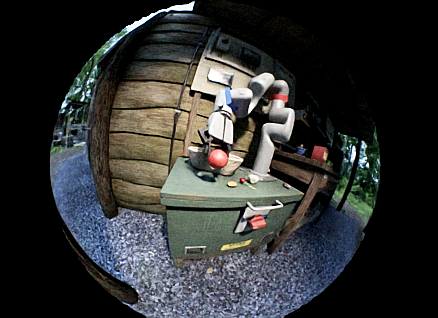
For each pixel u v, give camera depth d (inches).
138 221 25.18
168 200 8.89
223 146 13.54
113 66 8.94
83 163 37.45
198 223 11.47
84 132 78.06
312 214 33.39
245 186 14.43
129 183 24.74
